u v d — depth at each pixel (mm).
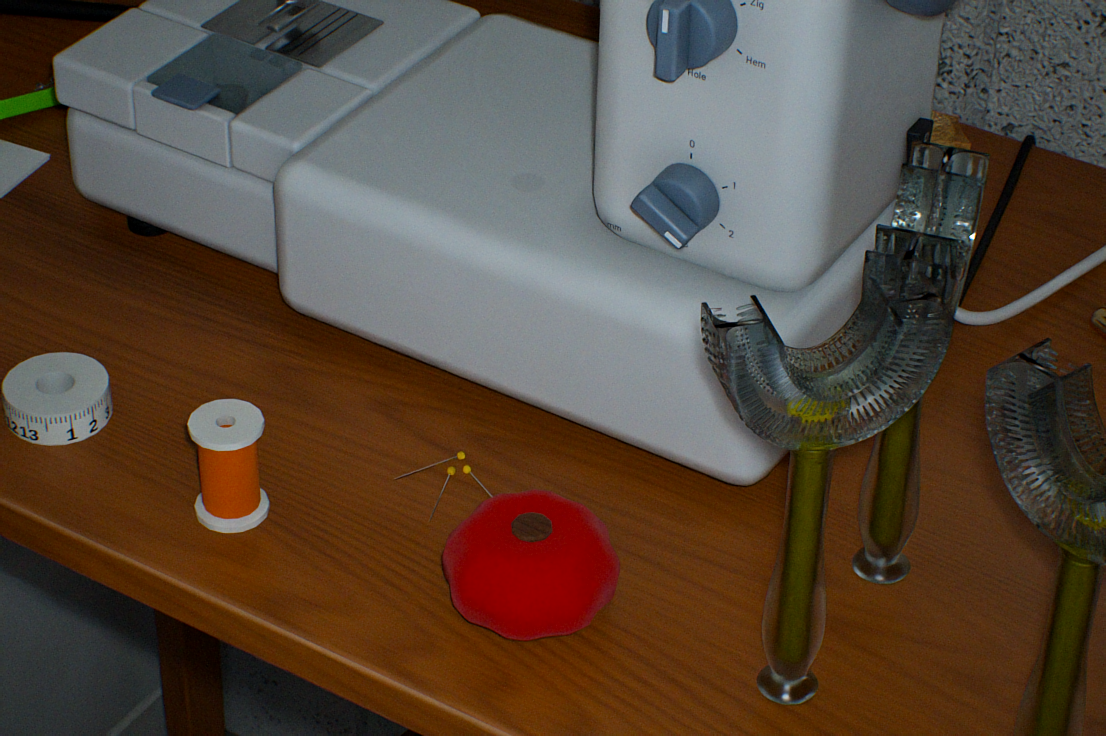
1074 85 1233
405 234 1027
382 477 1018
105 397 1035
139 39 1133
